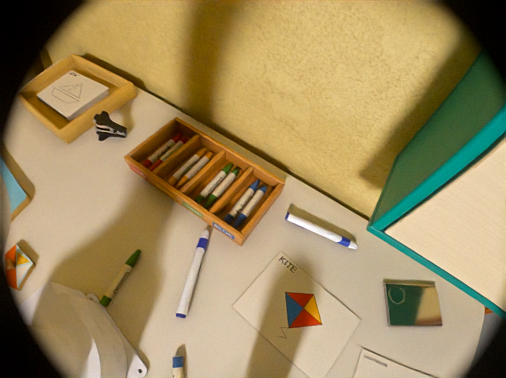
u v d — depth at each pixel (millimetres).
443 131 176
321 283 338
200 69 384
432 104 231
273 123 384
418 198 175
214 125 479
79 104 433
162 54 406
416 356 298
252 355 281
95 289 294
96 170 385
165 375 257
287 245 361
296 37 262
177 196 346
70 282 292
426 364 293
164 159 394
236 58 330
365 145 317
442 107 212
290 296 322
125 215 352
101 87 464
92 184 371
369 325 315
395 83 238
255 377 269
